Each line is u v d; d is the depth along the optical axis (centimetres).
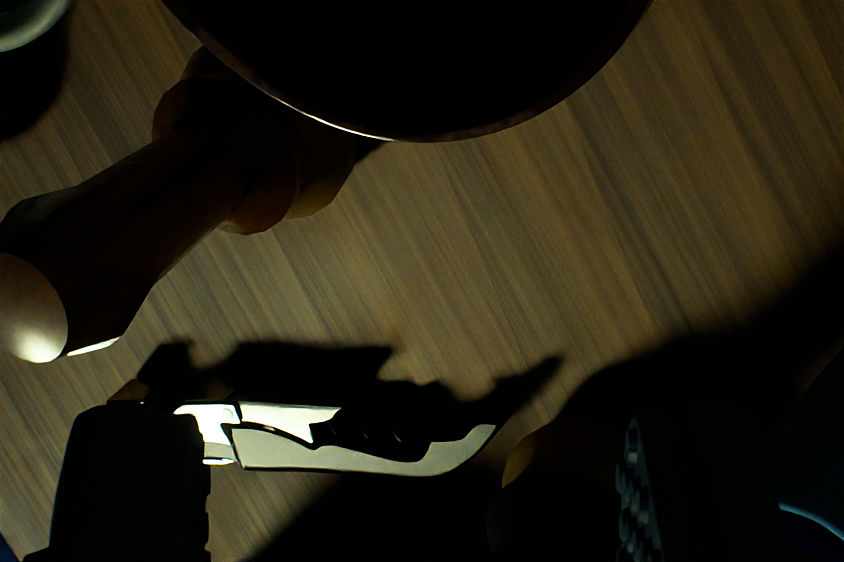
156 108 45.0
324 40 37.5
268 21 37.4
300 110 36.5
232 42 36.7
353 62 37.2
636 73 41.9
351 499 51.7
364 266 47.9
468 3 37.8
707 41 40.8
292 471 52.2
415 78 36.8
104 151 50.3
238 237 49.4
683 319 44.2
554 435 45.5
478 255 46.1
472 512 49.8
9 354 55.6
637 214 43.5
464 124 35.1
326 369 50.0
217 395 50.8
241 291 50.2
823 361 42.9
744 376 44.1
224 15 37.0
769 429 44.4
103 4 48.1
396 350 48.6
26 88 50.6
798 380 43.4
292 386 50.3
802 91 40.2
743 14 40.1
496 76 36.0
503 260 45.8
